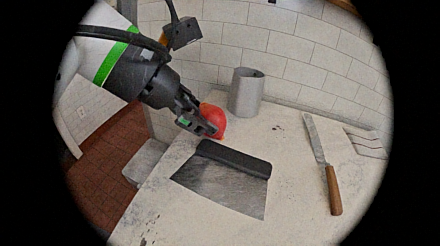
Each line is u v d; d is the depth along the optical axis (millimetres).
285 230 188
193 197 228
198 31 181
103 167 1098
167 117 737
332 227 180
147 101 213
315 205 222
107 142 1343
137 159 650
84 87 1067
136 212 187
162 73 204
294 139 371
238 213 212
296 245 165
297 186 258
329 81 432
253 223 199
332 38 354
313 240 167
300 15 351
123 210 850
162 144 757
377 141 363
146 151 697
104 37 90
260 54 458
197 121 232
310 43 389
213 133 292
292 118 452
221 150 301
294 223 197
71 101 943
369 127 457
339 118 489
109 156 1211
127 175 580
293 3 337
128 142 1401
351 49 346
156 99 212
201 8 416
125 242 142
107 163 1144
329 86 441
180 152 303
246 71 435
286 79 479
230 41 460
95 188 912
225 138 351
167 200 216
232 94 405
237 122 406
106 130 1480
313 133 382
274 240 175
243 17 405
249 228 192
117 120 1649
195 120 229
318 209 214
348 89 420
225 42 466
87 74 136
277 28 396
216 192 239
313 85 459
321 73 428
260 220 204
